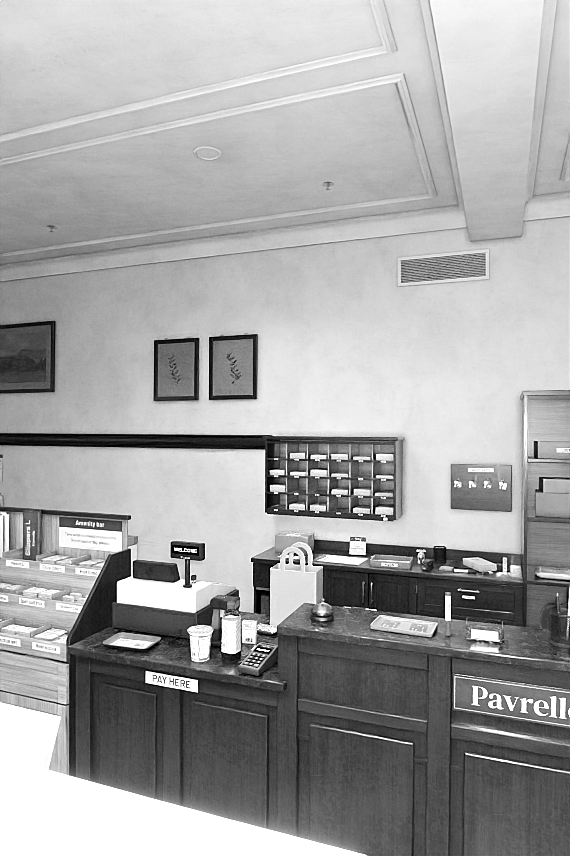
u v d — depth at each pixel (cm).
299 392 430.0
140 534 478.1
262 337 441.0
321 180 345.8
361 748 189.0
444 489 392.5
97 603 256.5
